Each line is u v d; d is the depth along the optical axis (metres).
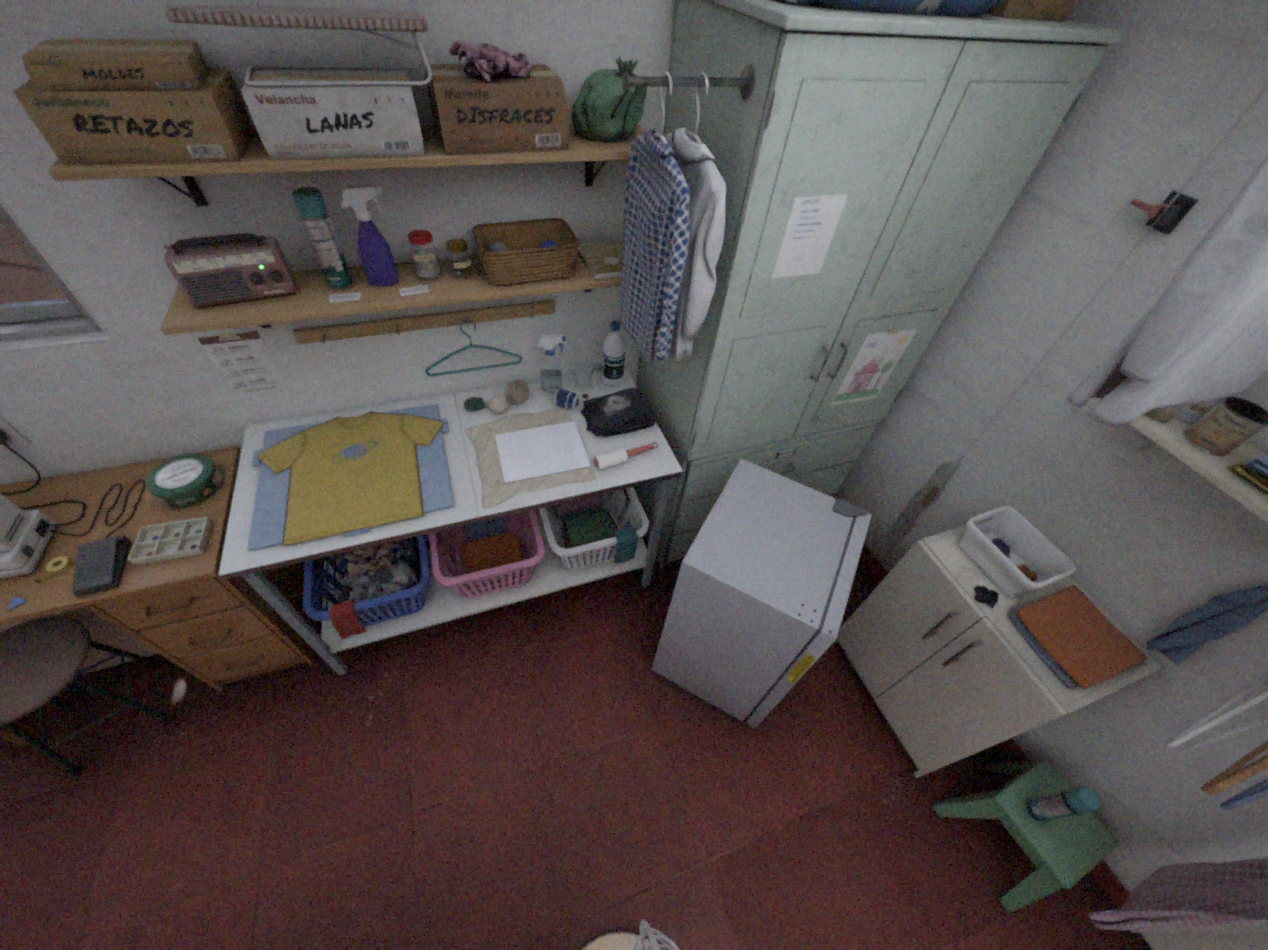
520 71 1.135
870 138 1.145
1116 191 1.302
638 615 2.253
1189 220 1.188
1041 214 1.472
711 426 1.711
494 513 1.535
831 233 1.298
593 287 1.509
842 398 1.849
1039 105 1.231
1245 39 1.056
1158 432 1.168
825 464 2.170
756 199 1.162
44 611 1.330
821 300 1.458
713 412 1.664
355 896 1.568
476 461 1.665
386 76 1.106
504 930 1.543
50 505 1.531
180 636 1.624
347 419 1.729
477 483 1.604
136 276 1.302
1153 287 1.273
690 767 1.873
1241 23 1.056
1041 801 1.551
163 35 1.027
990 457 1.772
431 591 2.038
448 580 1.819
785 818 1.790
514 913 1.570
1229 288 0.489
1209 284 0.501
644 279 1.347
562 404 1.845
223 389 1.589
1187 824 1.443
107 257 1.254
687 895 1.630
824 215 1.251
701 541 1.506
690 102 1.297
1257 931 1.346
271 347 1.545
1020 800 1.615
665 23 1.292
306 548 1.407
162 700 1.885
